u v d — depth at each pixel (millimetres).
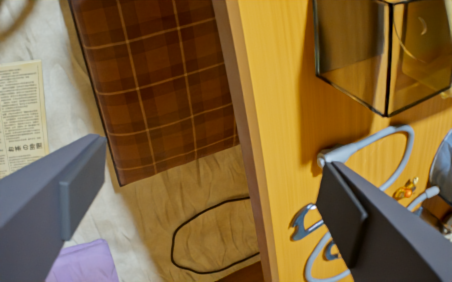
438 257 54
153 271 858
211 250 902
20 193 62
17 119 573
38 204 64
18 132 583
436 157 434
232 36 252
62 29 553
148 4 496
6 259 51
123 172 642
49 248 71
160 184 756
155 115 580
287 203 357
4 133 573
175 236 833
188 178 776
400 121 374
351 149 338
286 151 325
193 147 648
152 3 497
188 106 595
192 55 553
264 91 288
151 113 576
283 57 281
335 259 428
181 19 520
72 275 710
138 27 504
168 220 808
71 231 79
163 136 608
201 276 932
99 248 728
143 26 506
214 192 822
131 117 572
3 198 58
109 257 733
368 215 77
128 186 729
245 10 252
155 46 524
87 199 91
